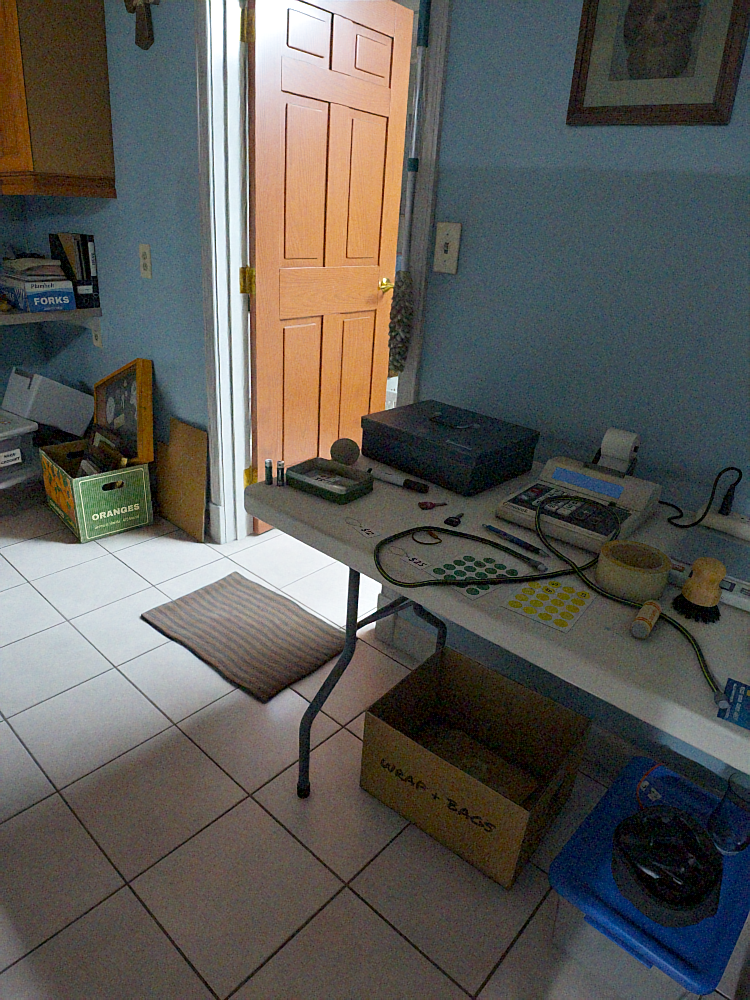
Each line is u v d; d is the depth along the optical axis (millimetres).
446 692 1635
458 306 1490
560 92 1196
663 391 1228
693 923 969
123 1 2015
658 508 1217
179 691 1721
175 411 2488
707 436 1196
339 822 1375
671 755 1433
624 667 762
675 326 1180
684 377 1195
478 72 1294
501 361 1454
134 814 1356
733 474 1182
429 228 1467
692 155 1078
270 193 2077
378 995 1055
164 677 1768
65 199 2636
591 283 1264
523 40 1213
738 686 738
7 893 1169
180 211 2114
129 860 1256
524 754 1528
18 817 1323
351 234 2443
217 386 2230
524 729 1505
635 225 1176
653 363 1226
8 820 1315
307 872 1261
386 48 2273
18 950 1075
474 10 1260
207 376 2244
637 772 1288
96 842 1288
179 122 1991
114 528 2491
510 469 1286
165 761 1497
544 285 1333
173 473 2547
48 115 2086
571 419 1377
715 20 982
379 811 1408
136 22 1961
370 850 1316
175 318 2310
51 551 2357
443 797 1287
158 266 2293
